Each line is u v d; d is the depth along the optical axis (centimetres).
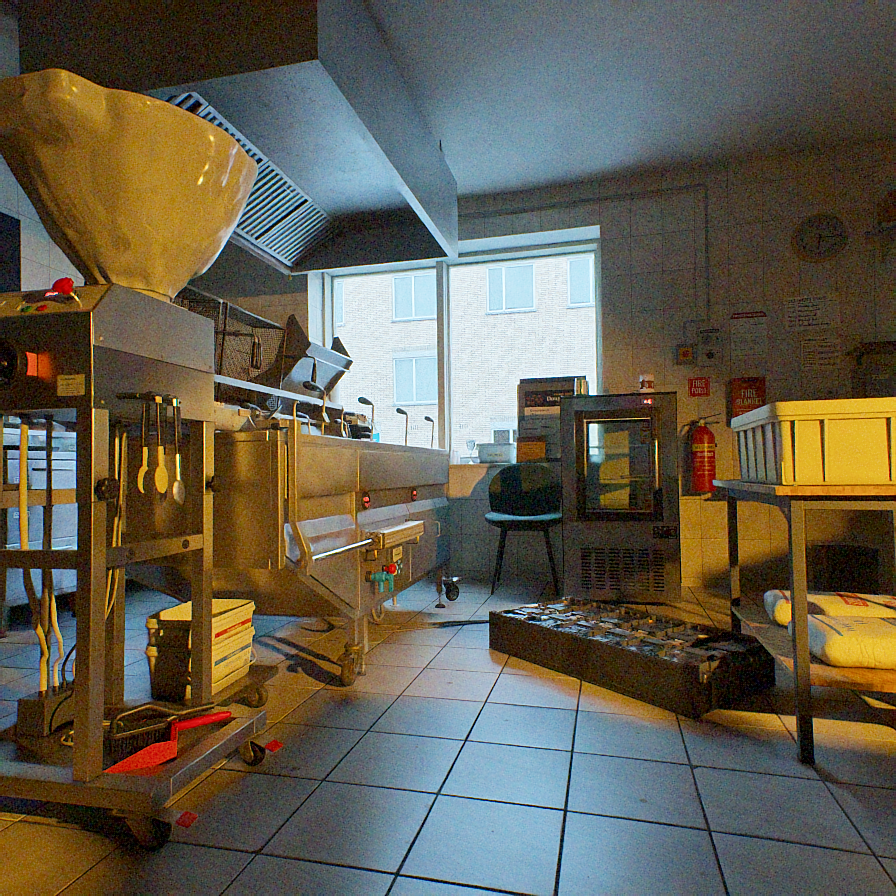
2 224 366.5
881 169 387.9
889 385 376.1
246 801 149.0
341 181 329.0
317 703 209.7
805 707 165.5
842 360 390.1
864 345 363.5
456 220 376.4
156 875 123.2
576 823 137.8
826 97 342.4
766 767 163.1
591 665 225.2
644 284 420.8
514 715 197.1
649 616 263.3
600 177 425.8
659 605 350.5
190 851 130.3
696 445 395.9
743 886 117.9
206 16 207.2
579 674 229.7
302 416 310.6
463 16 275.6
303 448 190.3
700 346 404.2
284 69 201.6
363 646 236.1
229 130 278.6
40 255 392.0
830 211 394.1
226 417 199.1
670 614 330.1
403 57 301.3
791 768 162.7
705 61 309.2
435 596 383.0
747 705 204.6
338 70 211.5
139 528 188.3
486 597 378.1
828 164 395.2
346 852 128.6
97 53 217.8
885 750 173.4
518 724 190.2
